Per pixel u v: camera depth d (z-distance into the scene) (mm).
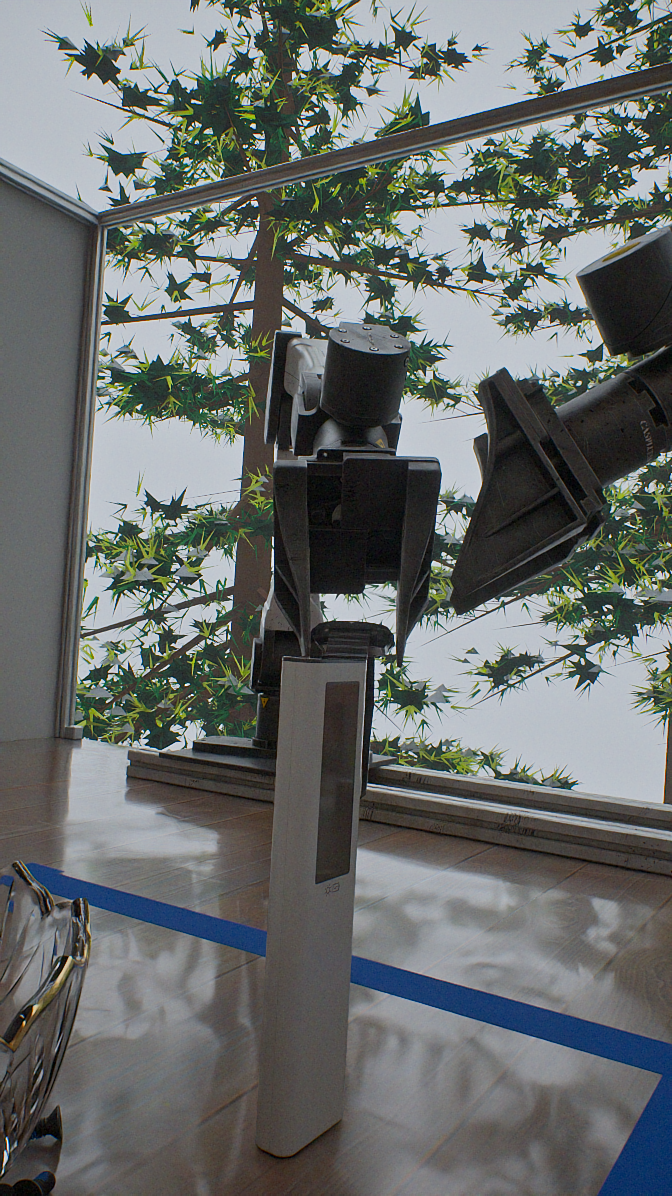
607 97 976
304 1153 328
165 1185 305
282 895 328
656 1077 400
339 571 612
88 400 1363
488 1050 416
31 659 1312
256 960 510
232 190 1238
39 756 1165
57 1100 354
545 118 1022
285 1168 318
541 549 505
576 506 498
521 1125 354
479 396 532
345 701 345
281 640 1006
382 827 866
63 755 1184
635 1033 443
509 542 518
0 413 1256
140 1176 309
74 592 1351
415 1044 418
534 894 671
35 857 695
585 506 521
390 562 625
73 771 1072
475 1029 438
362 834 833
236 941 538
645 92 965
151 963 497
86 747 1264
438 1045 419
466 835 837
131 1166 314
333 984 342
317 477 595
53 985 245
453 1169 323
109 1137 331
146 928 552
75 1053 392
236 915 586
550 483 512
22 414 1287
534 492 519
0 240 1248
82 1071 377
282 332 917
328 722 336
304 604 556
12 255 1265
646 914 638
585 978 511
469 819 842
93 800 915
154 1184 305
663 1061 415
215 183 1253
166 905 597
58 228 1332
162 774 1032
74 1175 307
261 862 717
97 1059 388
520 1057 411
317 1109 336
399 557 593
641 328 526
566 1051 420
